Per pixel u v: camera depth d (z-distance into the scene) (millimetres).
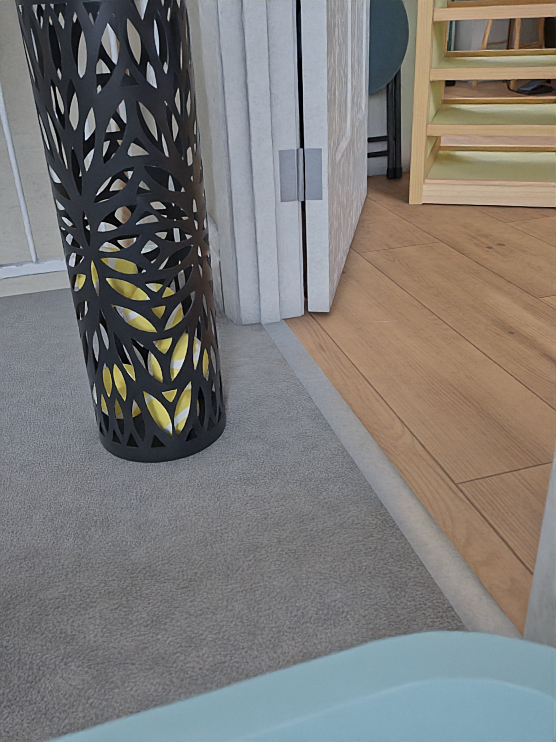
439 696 274
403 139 2006
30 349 1098
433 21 1585
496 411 881
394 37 1800
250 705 264
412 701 272
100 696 543
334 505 733
